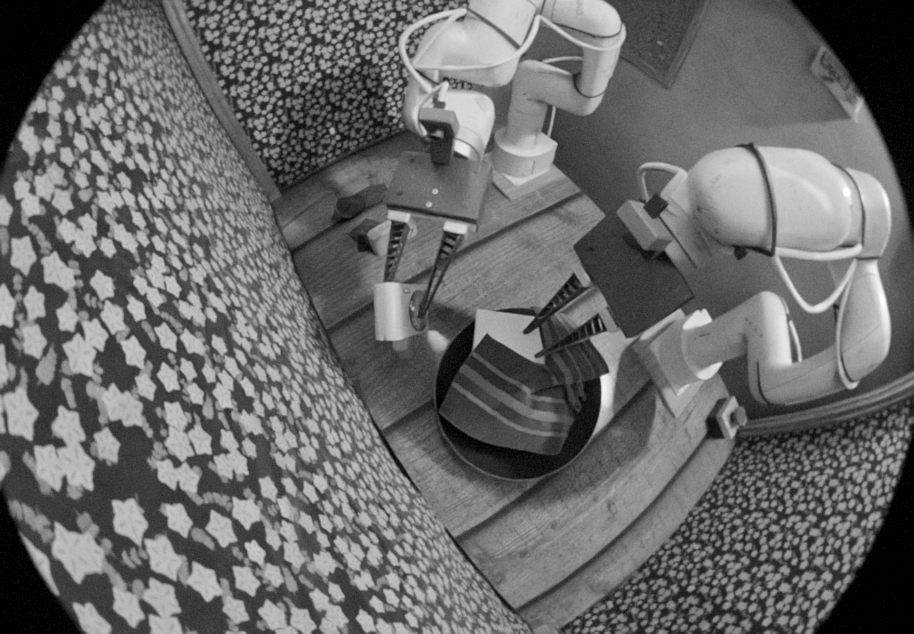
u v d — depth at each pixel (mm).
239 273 254
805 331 352
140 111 95
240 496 104
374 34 405
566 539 411
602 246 262
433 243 583
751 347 272
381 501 283
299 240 589
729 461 427
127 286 81
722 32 166
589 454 459
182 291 133
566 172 964
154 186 125
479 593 313
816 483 140
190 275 150
